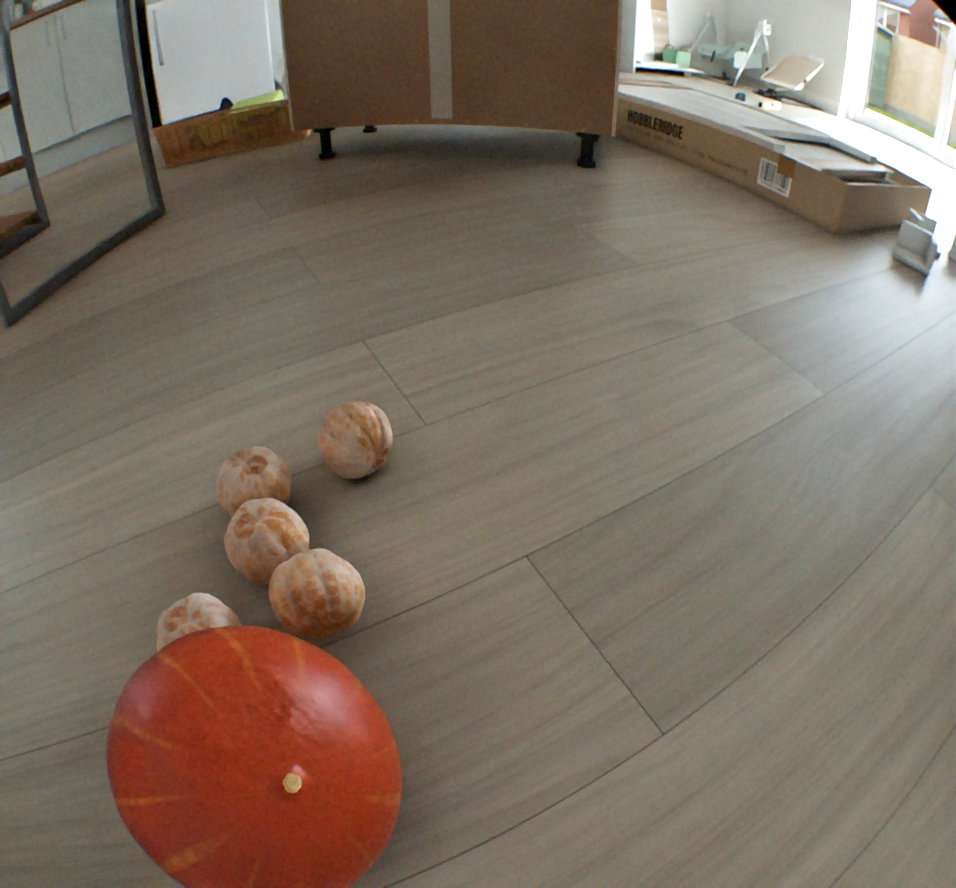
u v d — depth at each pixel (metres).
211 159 1.517
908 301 0.824
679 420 0.572
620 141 1.482
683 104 1.434
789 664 0.370
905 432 0.557
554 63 1.029
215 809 0.190
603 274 0.807
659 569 0.442
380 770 0.245
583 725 0.353
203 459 0.541
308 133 1.602
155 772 0.192
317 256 0.872
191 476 0.524
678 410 0.583
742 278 0.821
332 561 0.378
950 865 0.216
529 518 0.484
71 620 0.400
